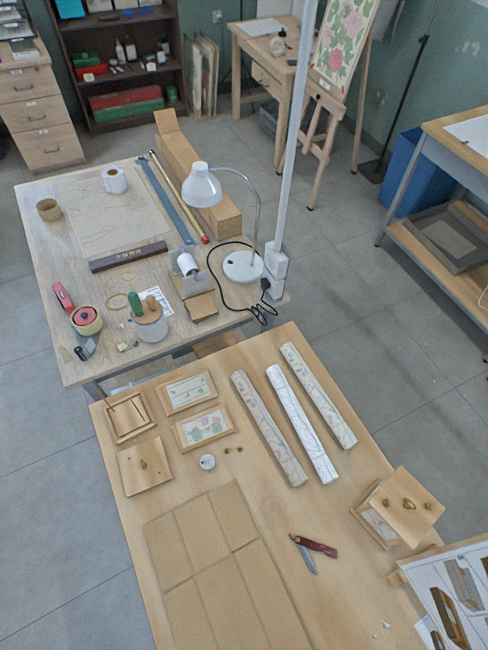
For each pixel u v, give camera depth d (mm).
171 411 1052
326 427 1054
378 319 2214
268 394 1104
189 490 949
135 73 2968
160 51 2984
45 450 1728
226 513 916
